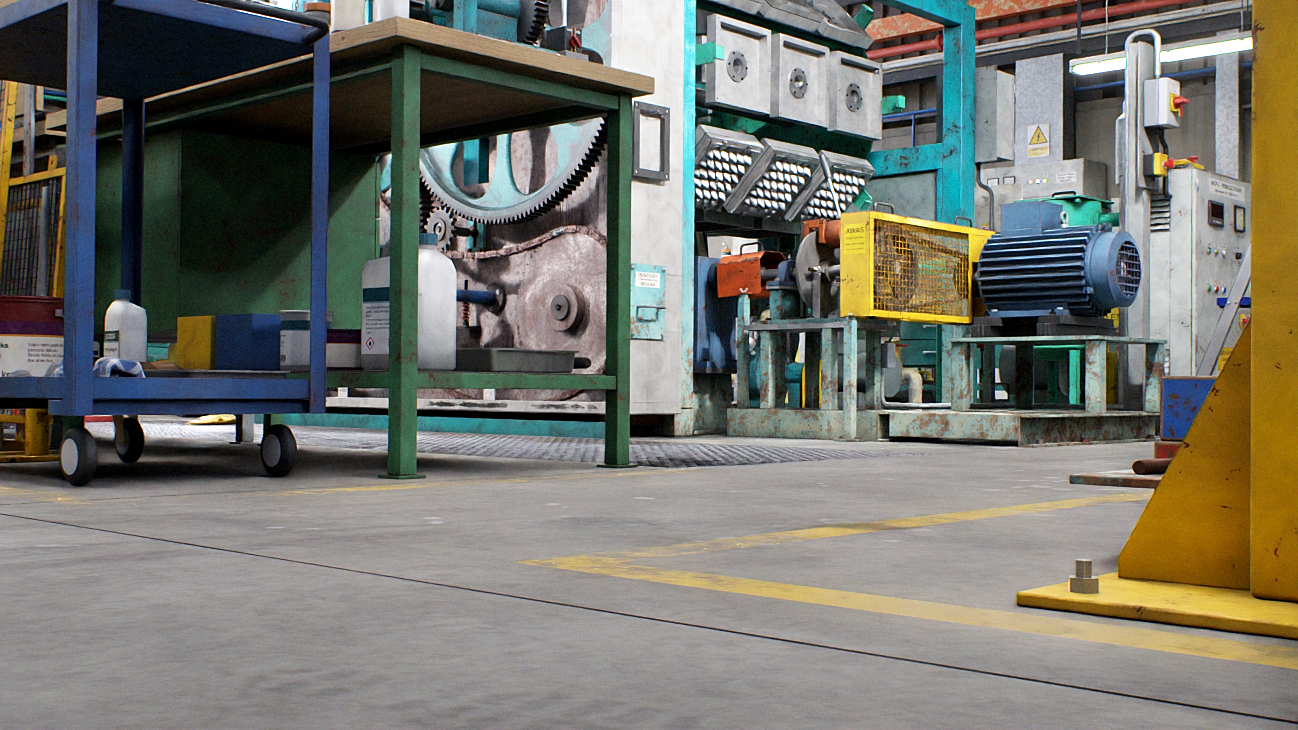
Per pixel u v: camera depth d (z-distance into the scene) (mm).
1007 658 935
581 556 1474
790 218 6294
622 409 3100
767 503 2171
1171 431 2161
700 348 5341
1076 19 10879
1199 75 10475
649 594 1210
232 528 1733
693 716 763
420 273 2777
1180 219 5259
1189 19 10329
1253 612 1061
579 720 752
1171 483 1223
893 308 4857
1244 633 1037
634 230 4861
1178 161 5314
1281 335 1117
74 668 878
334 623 1051
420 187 5814
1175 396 2158
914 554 1518
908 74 11871
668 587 1253
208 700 793
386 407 5705
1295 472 1109
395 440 2675
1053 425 4521
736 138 5692
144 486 2422
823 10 6407
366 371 2751
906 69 11991
